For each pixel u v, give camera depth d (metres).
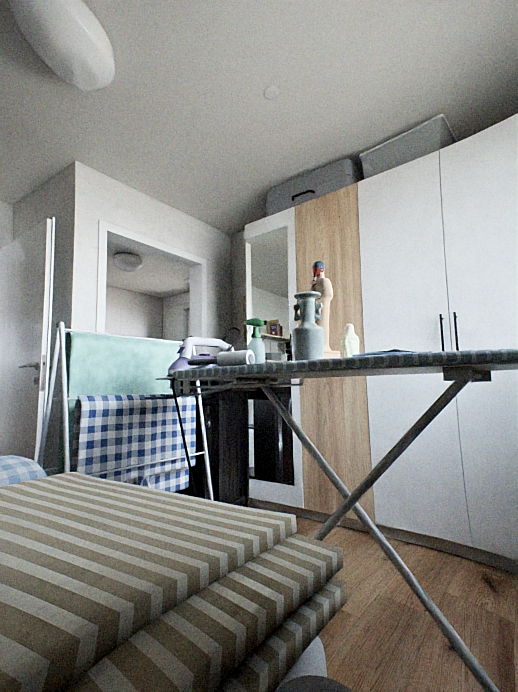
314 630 0.436
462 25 1.858
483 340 1.873
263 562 0.464
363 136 2.433
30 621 0.349
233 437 2.350
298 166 2.727
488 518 1.813
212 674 0.320
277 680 0.381
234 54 1.864
